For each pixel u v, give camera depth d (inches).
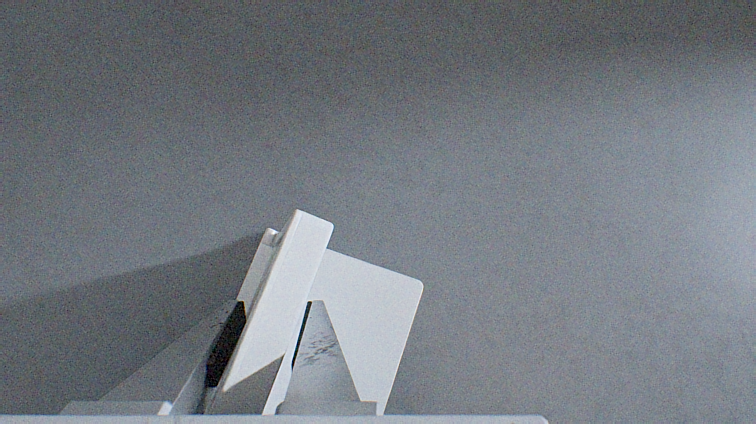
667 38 9.13
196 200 8.50
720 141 8.47
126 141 8.90
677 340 7.51
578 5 9.42
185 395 4.38
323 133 8.80
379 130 8.78
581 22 9.30
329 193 8.45
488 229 8.15
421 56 9.21
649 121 8.63
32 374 7.72
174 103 9.10
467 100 8.89
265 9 9.66
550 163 8.46
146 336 7.83
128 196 8.57
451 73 9.07
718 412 7.19
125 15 9.74
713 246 7.93
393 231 8.20
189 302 7.97
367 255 8.09
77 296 8.07
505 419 3.15
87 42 9.58
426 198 8.36
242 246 8.22
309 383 4.41
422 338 7.66
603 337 7.57
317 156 8.67
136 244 8.30
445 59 9.17
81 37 9.62
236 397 4.77
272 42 9.42
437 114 8.83
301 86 9.11
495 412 7.30
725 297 7.68
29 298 8.09
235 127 8.90
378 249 8.12
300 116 8.92
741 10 9.25
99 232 8.39
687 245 7.95
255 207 8.42
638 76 8.91
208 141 8.83
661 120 8.63
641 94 8.80
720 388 7.29
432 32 9.36
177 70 9.31
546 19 9.35
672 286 7.76
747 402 7.22
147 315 7.93
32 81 9.36
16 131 9.04
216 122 8.94
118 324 7.90
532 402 7.33
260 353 4.91
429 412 7.34
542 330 7.63
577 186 8.32
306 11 9.61
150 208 8.49
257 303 4.99
